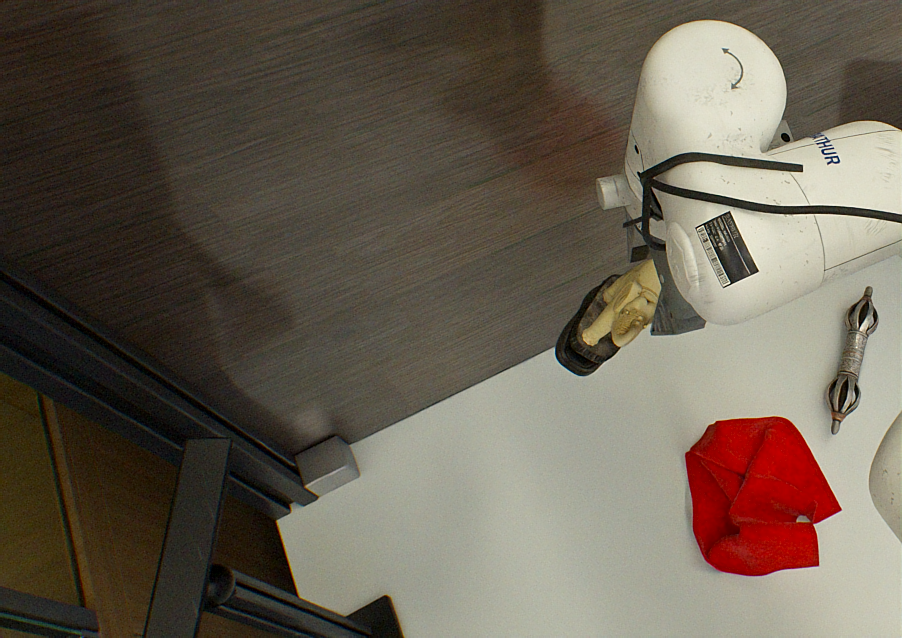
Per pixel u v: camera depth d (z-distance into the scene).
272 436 0.887
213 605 0.627
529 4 0.641
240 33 0.551
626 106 0.777
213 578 0.626
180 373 0.753
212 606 0.628
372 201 0.711
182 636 0.581
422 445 0.972
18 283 0.592
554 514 0.942
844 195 0.454
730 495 0.944
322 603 0.895
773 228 0.437
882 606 0.911
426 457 0.966
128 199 0.602
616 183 0.546
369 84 0.625
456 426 0.983
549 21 0.662
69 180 0.571
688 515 0.946
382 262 0.772
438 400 0.993
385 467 0.960
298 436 0.909
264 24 0.554
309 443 0.929
